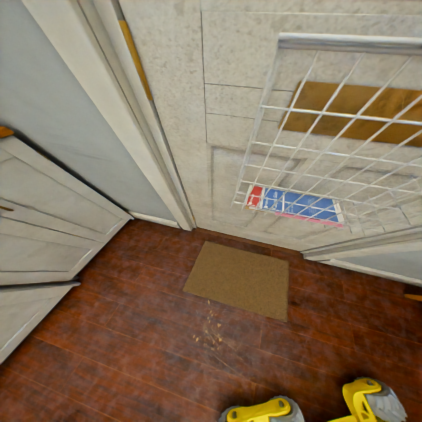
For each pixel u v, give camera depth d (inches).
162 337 26.59
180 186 21.20
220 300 30.50
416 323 29.14
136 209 36.57
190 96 9.84
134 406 21.53
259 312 29.35
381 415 19.47
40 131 16.07
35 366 23.80
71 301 29.73
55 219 23.64
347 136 9.52
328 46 3.76
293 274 34.60
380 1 5.31
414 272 27.44
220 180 18.33
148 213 37.21
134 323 27.76
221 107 9.98
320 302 31.00
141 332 26.95
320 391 23.02
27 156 18.28
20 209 19.38
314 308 30.26
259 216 24.61
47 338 26.02
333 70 7.09
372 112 8.06
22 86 11.20
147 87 9.79
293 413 19.48
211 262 35.66
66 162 21.69
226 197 21.80
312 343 26.69
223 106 9.89
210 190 20.94
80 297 30.23
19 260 21.36
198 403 21.89
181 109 10.83
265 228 29.19
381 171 11.53
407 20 5.45
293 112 9.03
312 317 29.25
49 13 6.53
